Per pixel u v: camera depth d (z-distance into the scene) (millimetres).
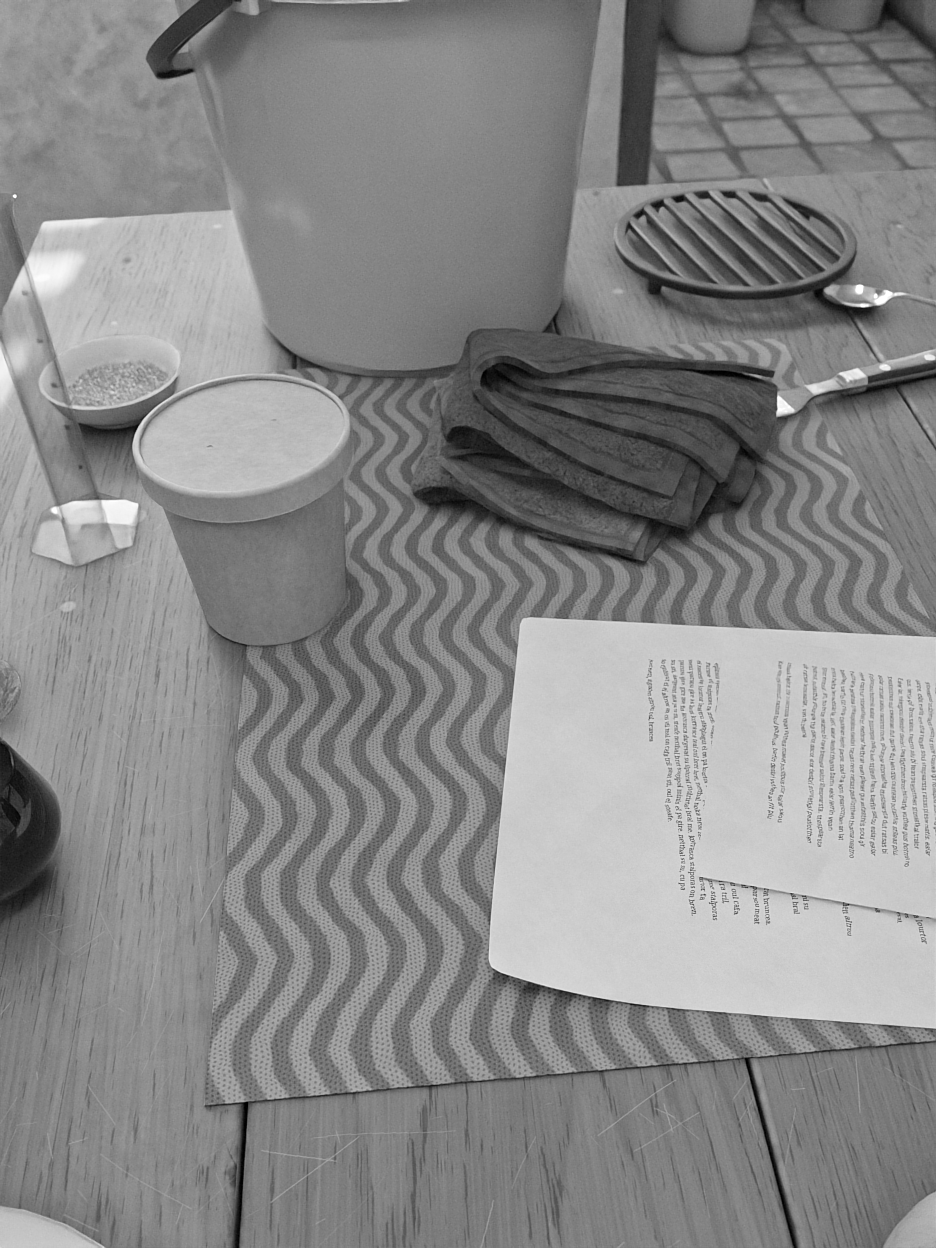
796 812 491
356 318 724
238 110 655
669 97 3268
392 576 613
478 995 435
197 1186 388
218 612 567
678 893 464
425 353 740
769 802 495
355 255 689
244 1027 429
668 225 876
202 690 558
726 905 460
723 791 500
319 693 553
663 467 616
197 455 523
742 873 469
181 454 524
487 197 673
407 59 602
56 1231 360
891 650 561
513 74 628
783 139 3008
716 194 915
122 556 634
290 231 695
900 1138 393
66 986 444
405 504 659
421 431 713
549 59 639
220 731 538
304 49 603
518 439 616
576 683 551
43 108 1983
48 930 463
